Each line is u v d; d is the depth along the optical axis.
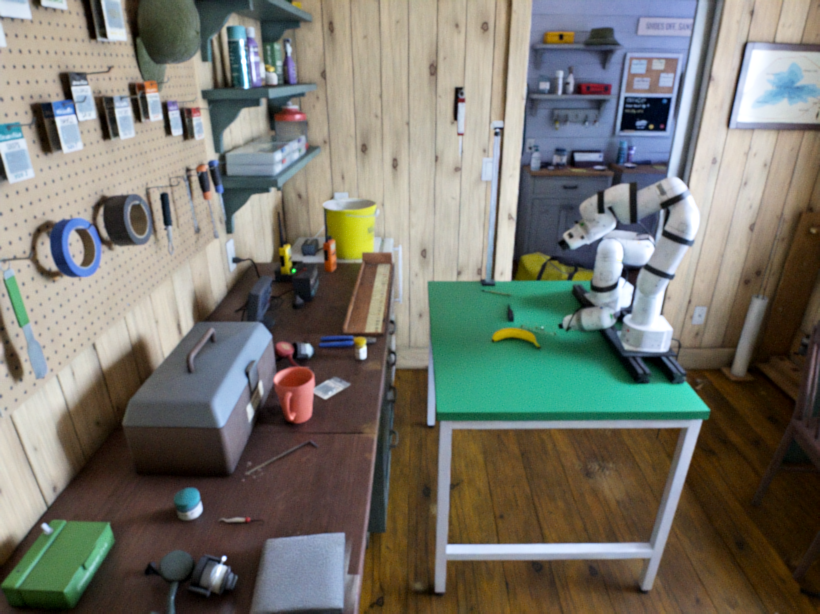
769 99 2.529
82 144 1.066
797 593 1.782
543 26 4.210
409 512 2.156
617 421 1.488
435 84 2.547
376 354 1.548
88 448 1.128
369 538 2.034
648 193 1.528
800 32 2.417
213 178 1.657
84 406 1.115
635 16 4.165
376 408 1.300
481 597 1.798
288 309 1.841
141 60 1.272
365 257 2.224
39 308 0.945
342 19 2.432
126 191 1.237
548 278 3.939
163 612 0.800
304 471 1.095
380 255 2.219
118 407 1.247
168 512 0.988
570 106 4.465
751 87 2.508
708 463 2.408
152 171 1.360
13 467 0.908
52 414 1.013
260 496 1.029
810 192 2.736
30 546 0.909
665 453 2.477
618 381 1.602
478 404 1.496
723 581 1.837
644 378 1.578
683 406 1.479
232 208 1.931
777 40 2.434
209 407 1.022
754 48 2.431
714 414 2.756
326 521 0.972
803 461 2.394
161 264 1.415
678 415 1.467
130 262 1.258
